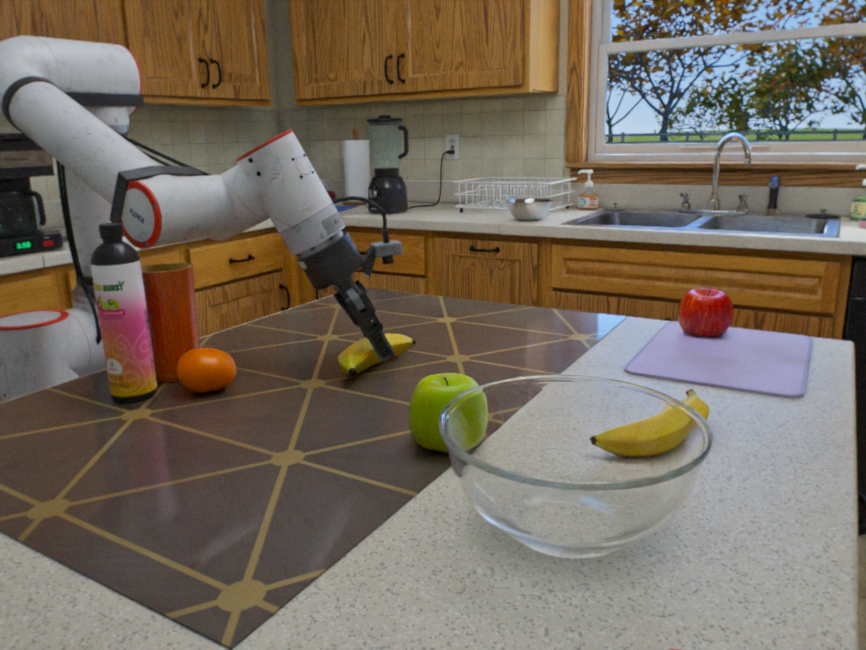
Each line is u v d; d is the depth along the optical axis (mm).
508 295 2463
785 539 510
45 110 874
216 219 851
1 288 1890
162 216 781
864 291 1890
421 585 470
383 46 2831
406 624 432
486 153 3041
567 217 2531
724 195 2568
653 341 992
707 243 2059
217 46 2810
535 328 1081
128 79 1080
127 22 2443
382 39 2826
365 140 3154
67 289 2079
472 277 2523
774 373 849
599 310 2299
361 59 2892
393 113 3238
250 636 424
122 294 775
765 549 498
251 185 837
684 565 483
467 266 2524
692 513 549
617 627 424
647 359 914
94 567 493
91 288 1133
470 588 465
